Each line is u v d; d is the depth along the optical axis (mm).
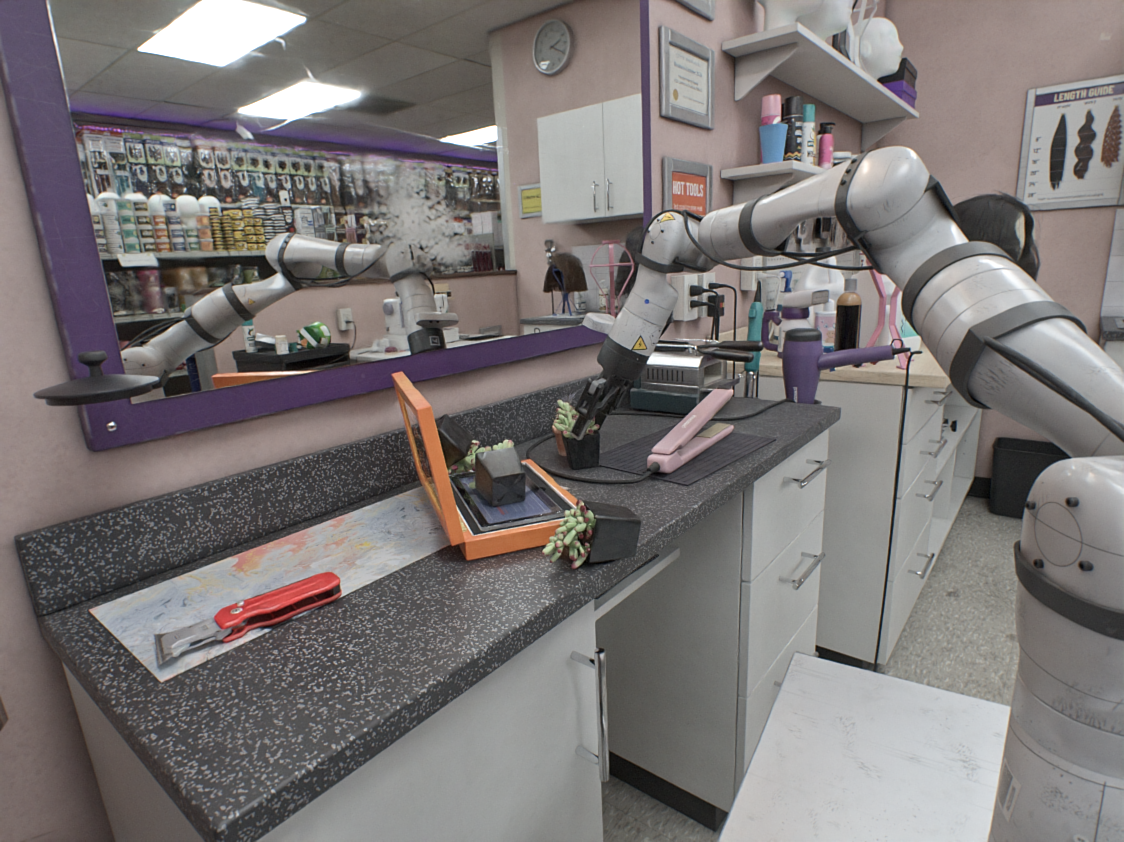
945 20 2662
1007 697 1656
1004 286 490
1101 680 362
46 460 654
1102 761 377
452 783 579
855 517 1647
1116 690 358
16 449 634
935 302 529
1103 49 2376
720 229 823
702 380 1330
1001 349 448
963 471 2985
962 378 495
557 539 694
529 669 649
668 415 1352
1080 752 384
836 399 1610
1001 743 590
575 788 747
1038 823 411
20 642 654
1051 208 2574
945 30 2670
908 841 497
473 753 597
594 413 989
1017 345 464
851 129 2603
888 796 540
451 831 586
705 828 1326
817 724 629
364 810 503
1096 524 352
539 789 689
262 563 750
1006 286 489
